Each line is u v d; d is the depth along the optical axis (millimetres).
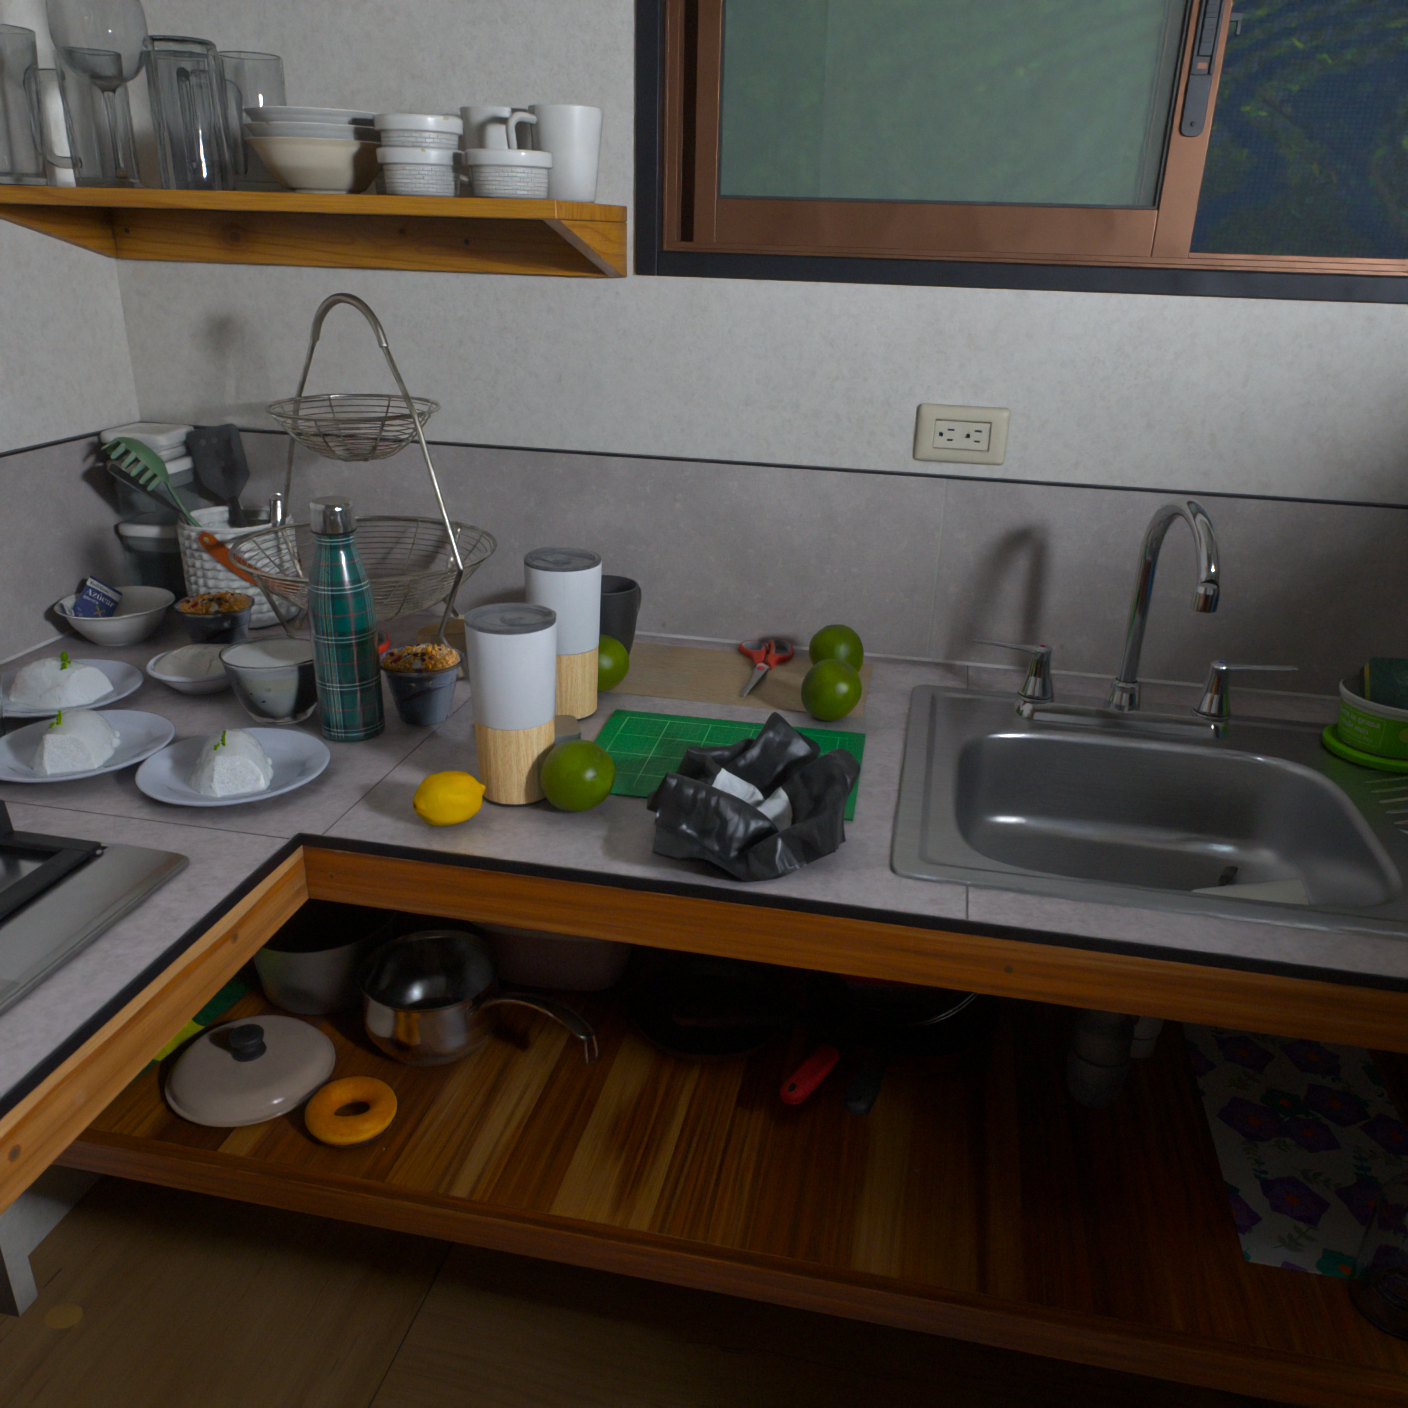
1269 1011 971
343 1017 1576
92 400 1625
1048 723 1404
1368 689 1344
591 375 1565
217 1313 1597
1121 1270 1225
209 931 976
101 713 1320
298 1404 1478
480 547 1679
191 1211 1758
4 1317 1582
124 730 1297
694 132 1476
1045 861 1350
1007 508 1509
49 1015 847
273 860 1063
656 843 1041
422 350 1599
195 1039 1526
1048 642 1564
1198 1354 1138
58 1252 1683
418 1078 1468
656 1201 1294
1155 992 986
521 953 1611
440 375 1607
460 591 1712
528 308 1548
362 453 1497
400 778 1222
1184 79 1327
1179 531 1477
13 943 911
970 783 1373
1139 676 1557
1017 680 1545
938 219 1432
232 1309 1603
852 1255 1233
